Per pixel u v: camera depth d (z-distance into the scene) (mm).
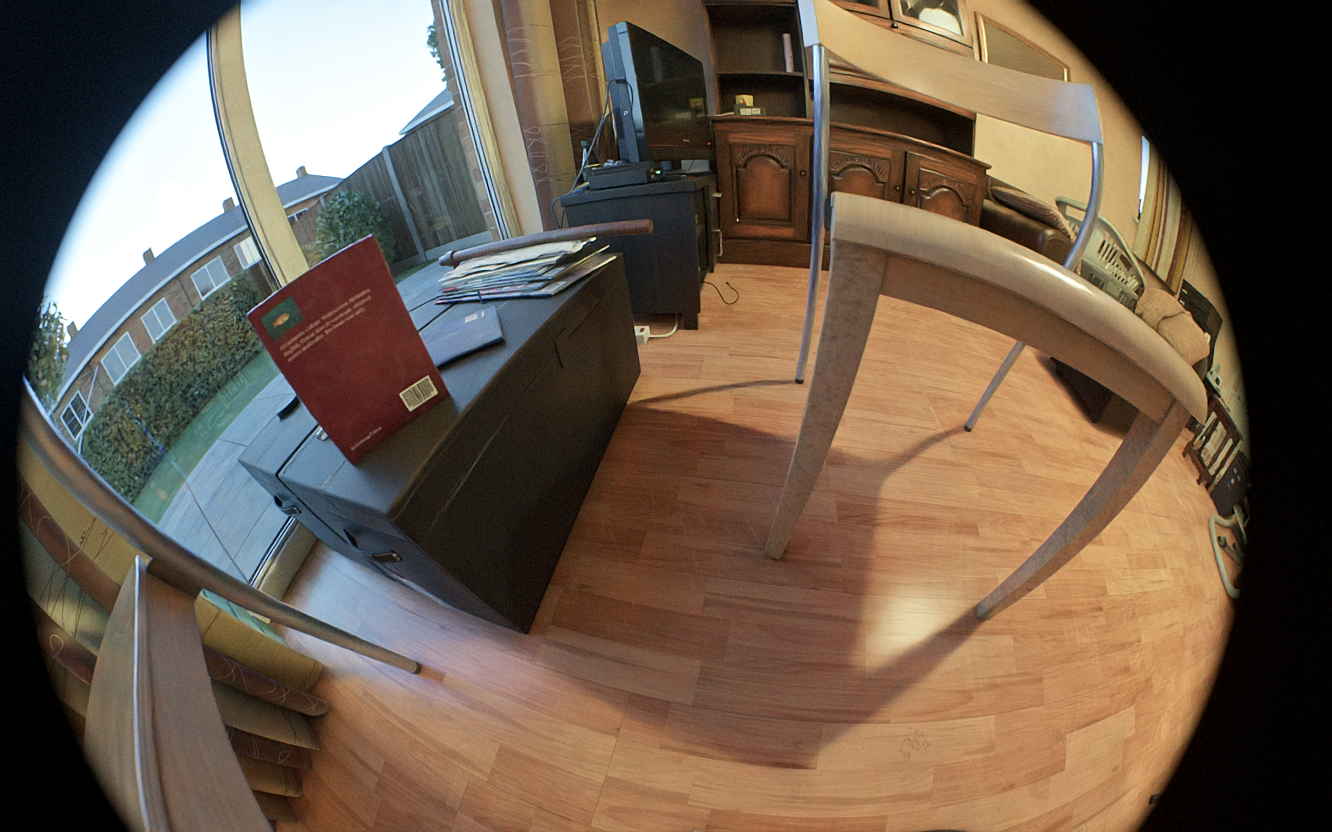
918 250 148
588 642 467
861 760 294
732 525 562
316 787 292
